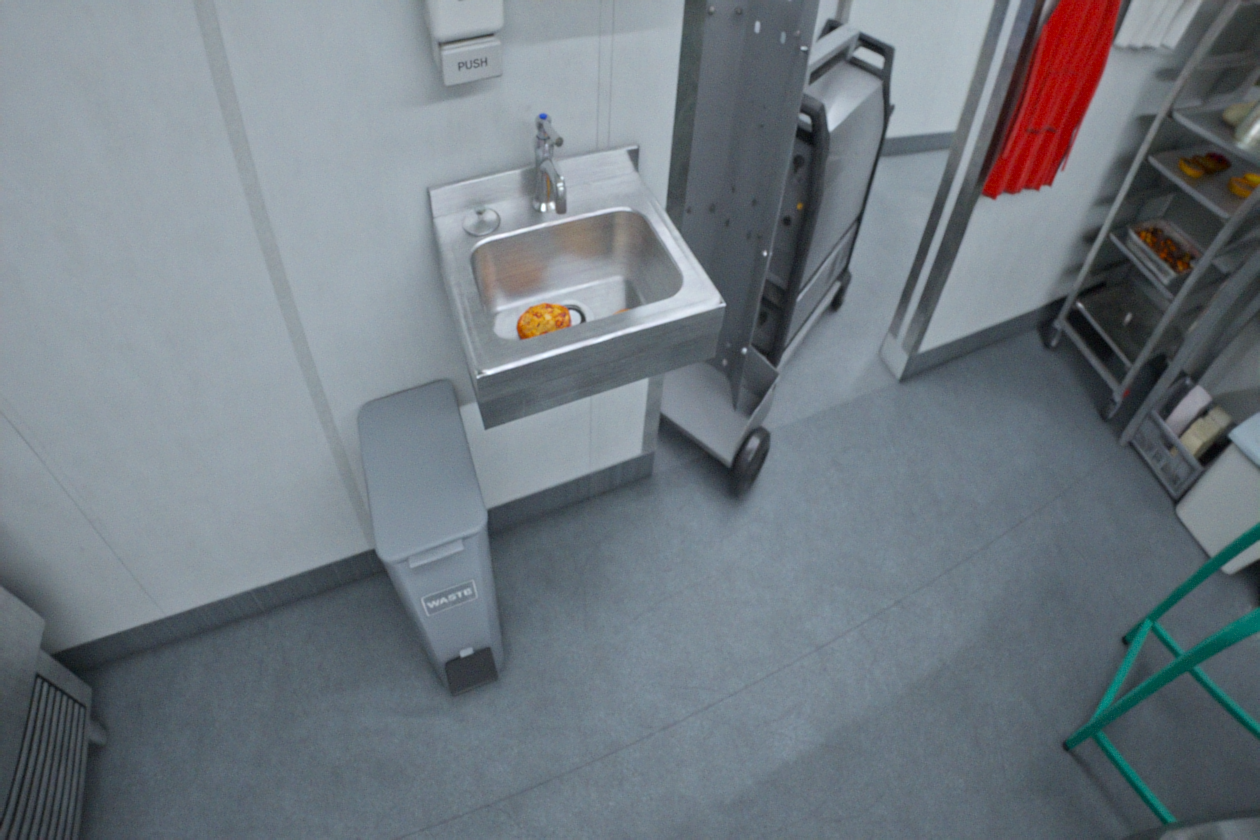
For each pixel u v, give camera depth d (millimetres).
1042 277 2175
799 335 2059
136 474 1117
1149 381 2272
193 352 1025
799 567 1722
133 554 1236
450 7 783
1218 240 1554
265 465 1261
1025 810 1320
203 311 989
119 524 1169
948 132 3175
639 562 1712
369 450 1162
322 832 1255
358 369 1218
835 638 1603
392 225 1059
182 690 1396
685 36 1049
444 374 1321
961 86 2991
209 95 785
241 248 956
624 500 1824
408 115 949
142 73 718
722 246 1698
